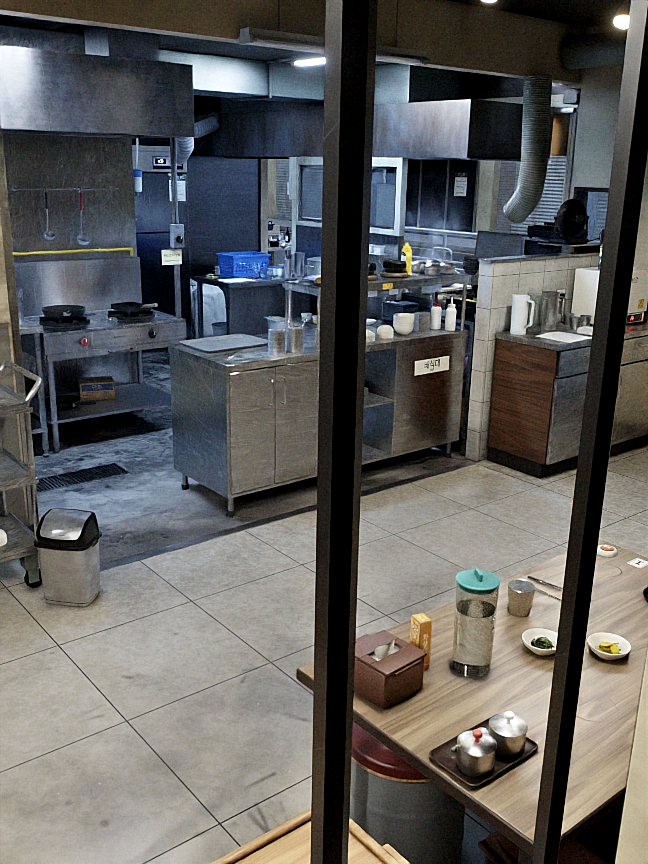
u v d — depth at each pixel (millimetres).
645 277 5679
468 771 1606
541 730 1758
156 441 5827
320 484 304
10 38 5356
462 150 6179
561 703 442
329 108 265
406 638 2090
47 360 5307
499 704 1840
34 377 3586
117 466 5337
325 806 340
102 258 6078
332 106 264
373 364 5228
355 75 259
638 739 655
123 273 6170
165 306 8475
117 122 5026
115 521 4517
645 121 357
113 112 4996
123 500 4799
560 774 456
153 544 4255
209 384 4473
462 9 5157
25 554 3690
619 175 365
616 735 1748
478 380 5431
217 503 4787
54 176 5739
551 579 2409
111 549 4190
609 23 5727
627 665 1997
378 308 7183
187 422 4737
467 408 5569
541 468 5268
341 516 303
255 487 4616
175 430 4867
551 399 5105
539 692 1886
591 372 393
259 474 4611
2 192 3756
